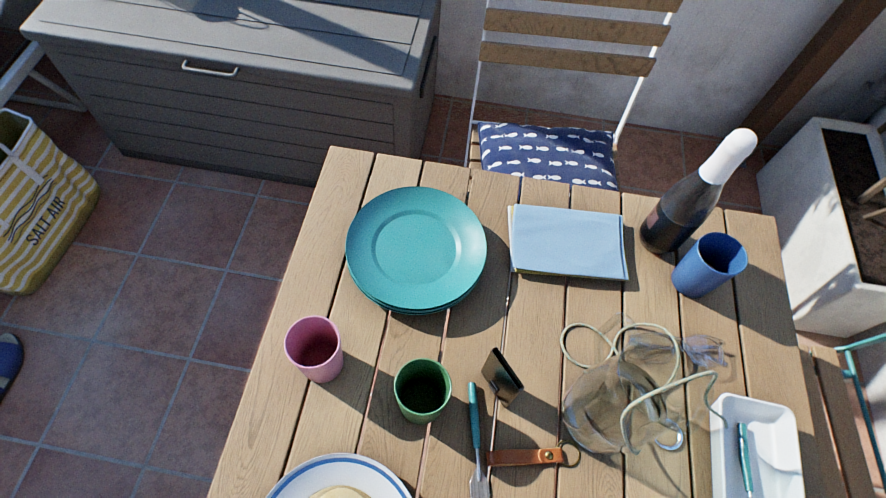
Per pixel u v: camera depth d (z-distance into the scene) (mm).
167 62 1369
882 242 1413
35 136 1439
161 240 1659
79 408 1396
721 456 646
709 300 794
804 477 673
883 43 1528
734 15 1534
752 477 667
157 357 1472
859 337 1547
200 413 1400
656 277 811
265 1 1417
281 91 1383
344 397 705
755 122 1717
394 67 1305
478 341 750
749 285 809
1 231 1390
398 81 1286
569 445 683
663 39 1104
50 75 2001
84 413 1390
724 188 1832
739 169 1877
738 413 706
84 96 1560
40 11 1372
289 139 1558
